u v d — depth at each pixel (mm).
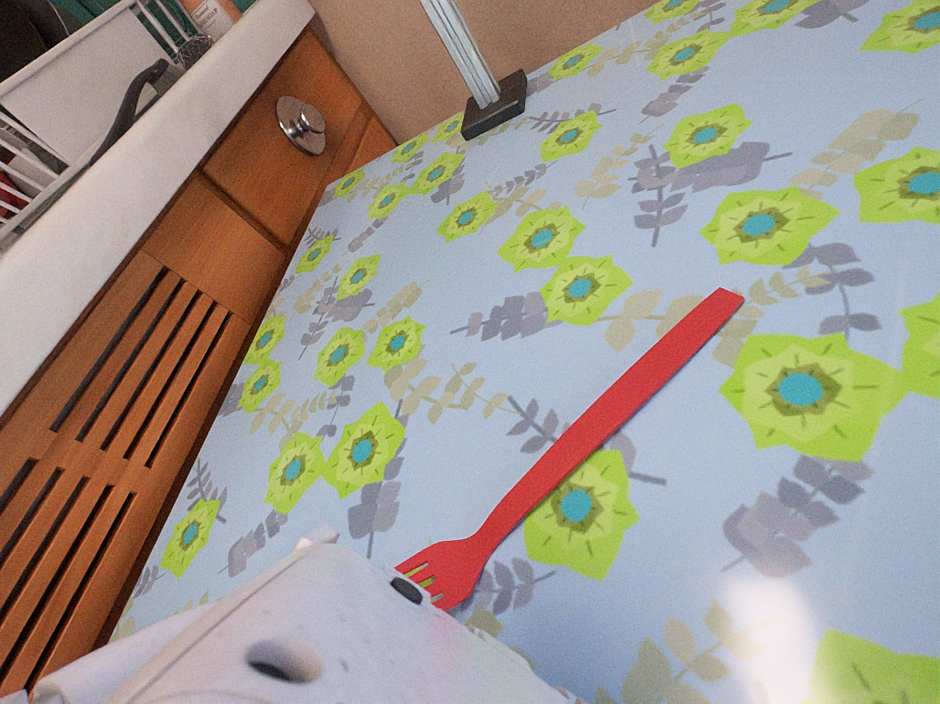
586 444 189
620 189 277
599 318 231
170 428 459
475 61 388
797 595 135
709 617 143
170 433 454
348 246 434
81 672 73
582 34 774
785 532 145
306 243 493
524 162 353
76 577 370
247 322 555
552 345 237
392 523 227
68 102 549
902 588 125
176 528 322
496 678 60
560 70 408
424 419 255
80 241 408
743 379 178
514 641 168
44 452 371
